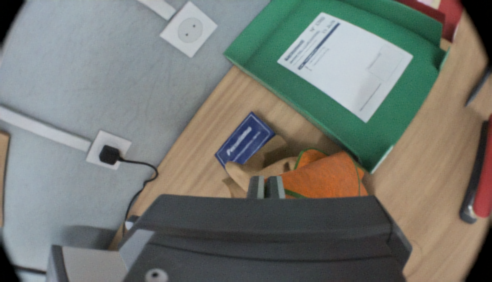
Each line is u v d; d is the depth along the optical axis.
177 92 0.472
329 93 0.352
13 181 0.312
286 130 0.385
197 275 0.054
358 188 0.233
